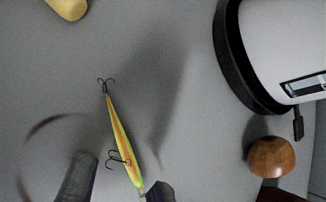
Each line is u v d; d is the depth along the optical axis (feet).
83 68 0.378
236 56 0.488
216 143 0.503
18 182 0.292
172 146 0.447
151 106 0.435
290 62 0.342
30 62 0.326
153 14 0.462
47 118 0.336
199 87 0.497
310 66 0.305
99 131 0.381
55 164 0.332
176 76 0.471
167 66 0.463
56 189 0.325
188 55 0.493
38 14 0.336
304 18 0.269
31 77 0.326
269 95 0.477
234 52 0.497
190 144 0.468
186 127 0.468
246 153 0.552
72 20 0.352
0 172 0.281
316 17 0.252
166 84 0.457
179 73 0.476
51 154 0.331
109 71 0.402
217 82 0.526
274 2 0.322
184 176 0.453
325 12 0.241
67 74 0.362
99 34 0.398
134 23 0.437
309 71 0.314
